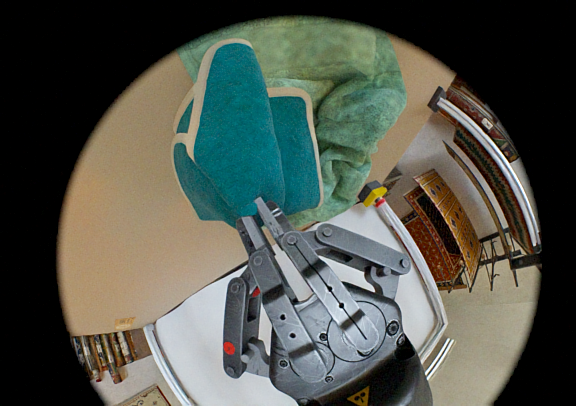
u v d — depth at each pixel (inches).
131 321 6.15
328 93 2.27
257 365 2.05
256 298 2.92
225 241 8.62
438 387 16.44
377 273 2.34
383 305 1.97
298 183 4.06
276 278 2.25
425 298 14.50
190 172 2.22
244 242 2.73
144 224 3.07
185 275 8.57
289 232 2.48
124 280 3.49
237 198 2.51
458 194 25.73
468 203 22.60
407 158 40.15
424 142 26.60
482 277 23.13
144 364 25.07
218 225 6.78
